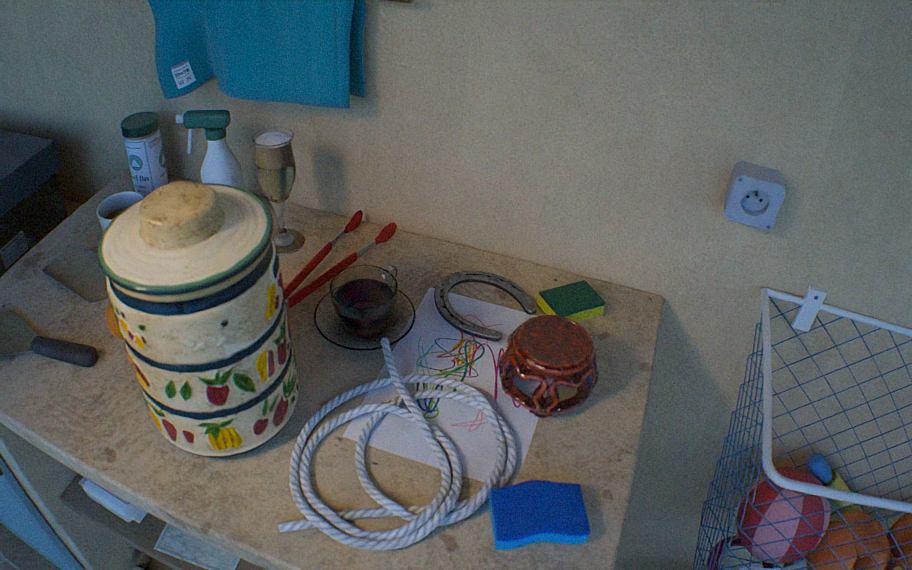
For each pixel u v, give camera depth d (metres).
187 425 0.683
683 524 1.350
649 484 1.302
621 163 0.912
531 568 0.658
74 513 1.159
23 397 0.767
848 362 0.969
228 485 0.710
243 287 0.618
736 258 0.937
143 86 1.106
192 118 0.961
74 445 0.722
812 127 0.780
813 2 0.682
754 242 0.911
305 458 0.737
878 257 0.847
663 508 1.336
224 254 0.601
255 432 0.718
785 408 1.070
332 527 0.665
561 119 0.903
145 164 1.093
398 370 0.866
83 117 1.206
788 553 0.976
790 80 0.755
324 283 0.979
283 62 0.915
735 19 0.736
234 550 0.667
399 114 0.981
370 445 0.771
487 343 0.914
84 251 0.989
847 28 0.683
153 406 0.688
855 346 0.947
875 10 0.651
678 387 1.122
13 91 1.235
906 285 0.852
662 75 0.816
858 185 0.799
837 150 0.784
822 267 0.892
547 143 0.932
